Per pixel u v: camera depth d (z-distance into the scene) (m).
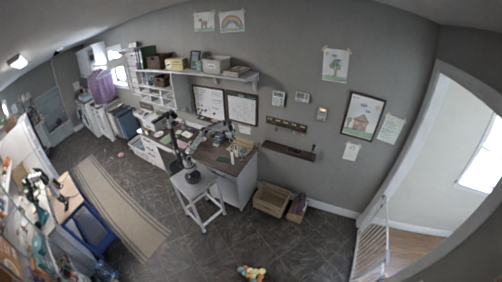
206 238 1.926
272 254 1.791
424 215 1.577
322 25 1.230
